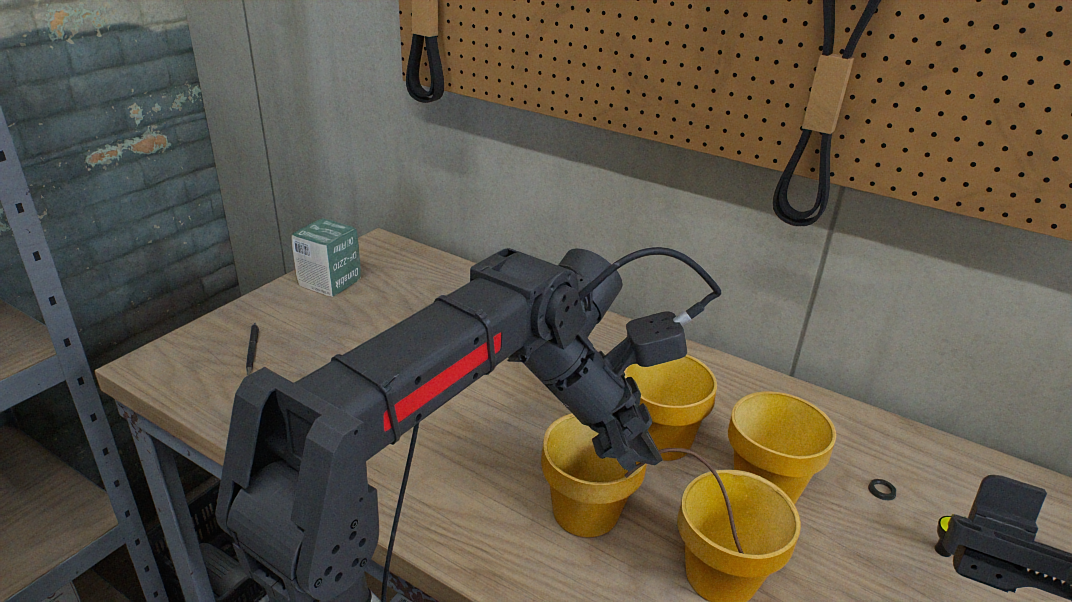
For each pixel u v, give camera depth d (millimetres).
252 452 440
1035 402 1013
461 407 1056
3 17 1349
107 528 1344
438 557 834
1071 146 823
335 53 1442
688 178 1150
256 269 1918
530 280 584
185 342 1161
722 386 1124
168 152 1708
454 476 942
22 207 1042
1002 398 1034
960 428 1085
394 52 1361
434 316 528
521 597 795
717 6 965
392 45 1357
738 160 1038
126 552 1902
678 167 1151
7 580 1244
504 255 618
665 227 1209
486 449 986
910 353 1078
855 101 924
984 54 831
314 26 1442
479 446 990
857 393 1150
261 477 457
